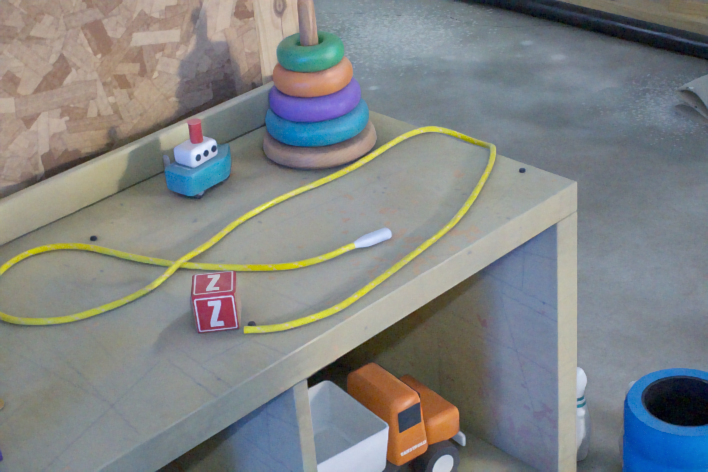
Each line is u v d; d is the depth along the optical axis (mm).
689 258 2653
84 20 1359
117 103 1421
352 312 1164
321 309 1172
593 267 2653
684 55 3568
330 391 1516
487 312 1482
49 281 1256
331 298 1187
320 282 1213
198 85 1492
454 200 1331
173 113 1479
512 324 1459
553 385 1449
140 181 1424
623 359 2370
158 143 1425
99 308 1194
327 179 1385
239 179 1413
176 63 1460
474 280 1477
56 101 1365
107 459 1011
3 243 1325
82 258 1290
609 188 2941
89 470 1001
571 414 1483
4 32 1298
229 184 1405
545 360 1442
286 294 1200
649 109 3286
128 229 1335
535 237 1375
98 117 1409
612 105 3325
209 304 1138
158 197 1392
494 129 3259
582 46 3685
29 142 1358
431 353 1592
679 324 2452
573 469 1526
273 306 1183
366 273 1220
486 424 1569
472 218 1295
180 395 1076
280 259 1256
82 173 1366
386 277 1205
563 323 1410
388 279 1208
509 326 1464
